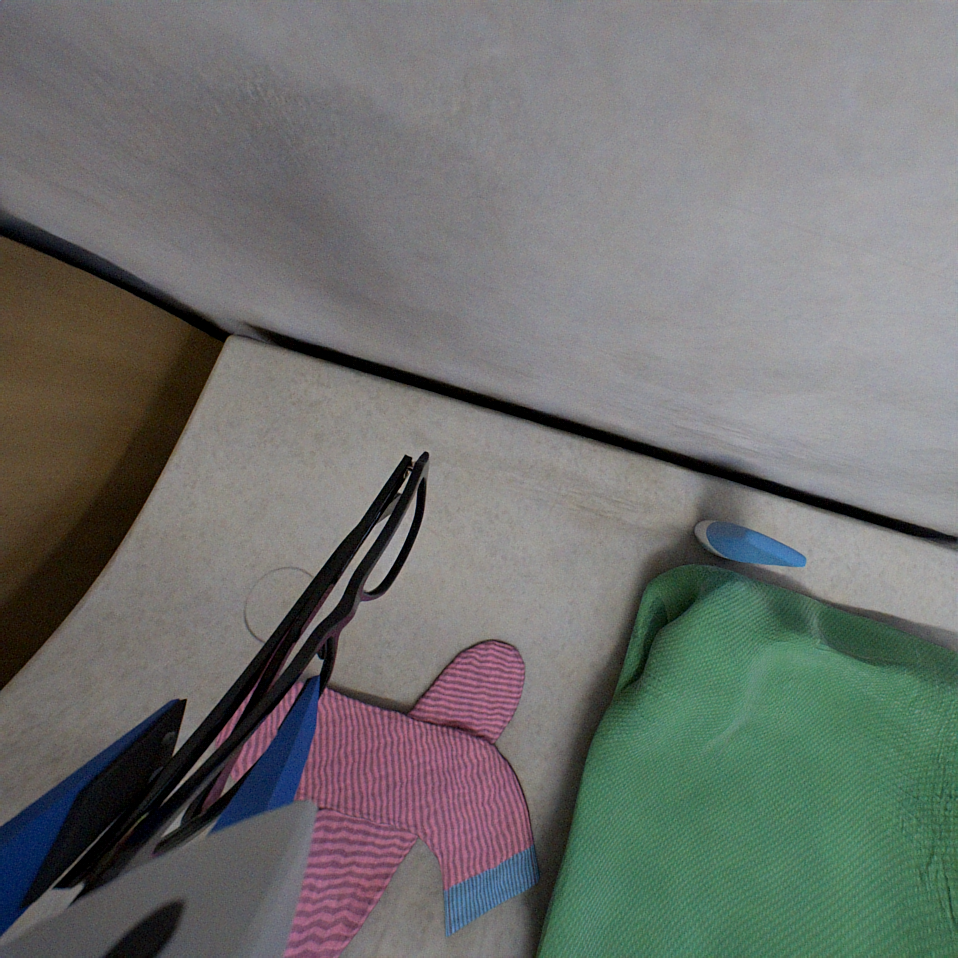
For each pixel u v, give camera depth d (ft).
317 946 1.201
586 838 1.197
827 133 0.352
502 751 1.326
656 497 1.518
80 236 1.106
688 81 0.343
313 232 0.749
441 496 1.433
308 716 0.568
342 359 1.655
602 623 1.425
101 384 1.311
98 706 1.245
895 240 0.434
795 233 0.461
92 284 1.217
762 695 1.336
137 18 0.445
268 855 0.300
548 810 1.313
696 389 0.963
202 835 1.224
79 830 0.512
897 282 0.489
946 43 0.280
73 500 1.363
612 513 1.490
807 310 0.583
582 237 0.563
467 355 1.181
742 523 1.539
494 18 0.336
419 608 1.367
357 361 1.618
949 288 0.475
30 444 1.230
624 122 0.392
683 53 0.324
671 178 0.436
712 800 1.312
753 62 0.317
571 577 1.438
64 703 1.242
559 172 0.469
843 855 1.336
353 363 1.670
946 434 0.834
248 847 0.307
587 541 1.464
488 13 0.334
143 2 0.427
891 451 1.002
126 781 0.544
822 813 1.341
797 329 0.632
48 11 0.483
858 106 0.326
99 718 1.242
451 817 1.264
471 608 1.386
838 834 1.340
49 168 0.805
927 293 0.492
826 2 0.274
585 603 1.429
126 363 1.354
